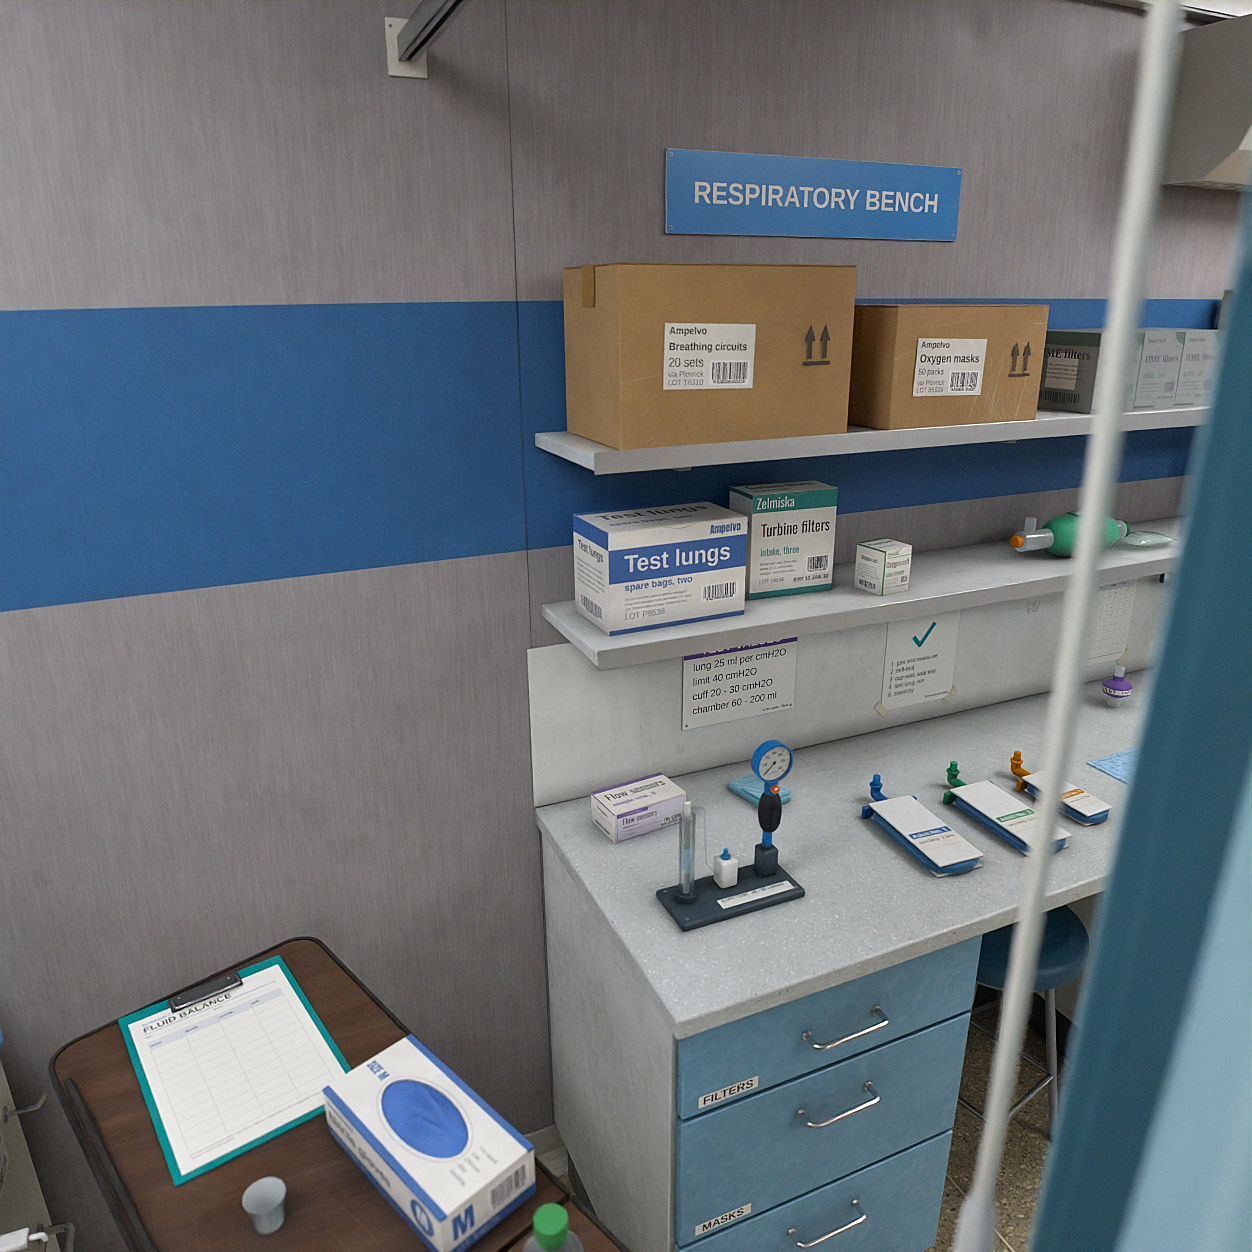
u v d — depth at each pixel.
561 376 1.540
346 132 1.309
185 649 1.426
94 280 1.239
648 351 1.324
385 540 1.502
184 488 1.360
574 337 1.460
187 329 1.301
